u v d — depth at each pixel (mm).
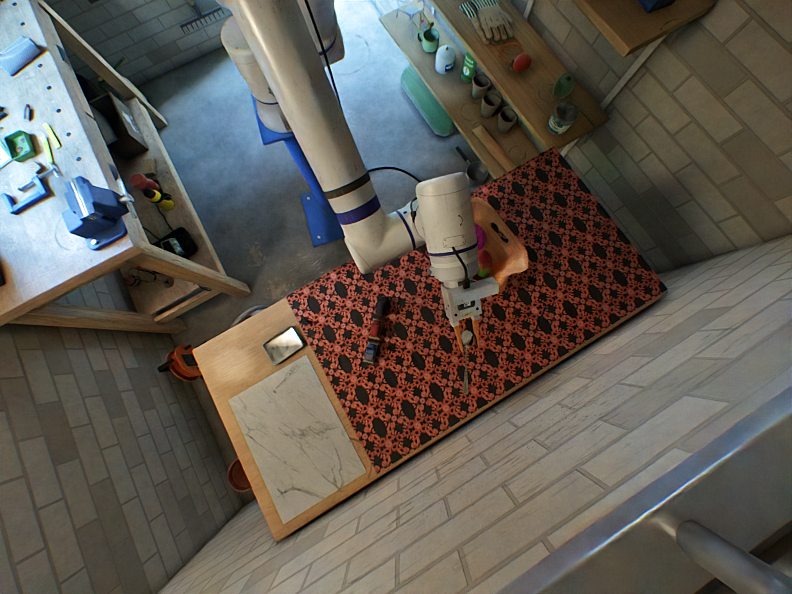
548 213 981
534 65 1168
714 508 237
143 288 1592
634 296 922
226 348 913
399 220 621
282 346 908
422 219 549
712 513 237
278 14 406
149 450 1278
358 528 660
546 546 359
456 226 516
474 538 437
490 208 895
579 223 972
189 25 1999
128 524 1060
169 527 1184
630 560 231
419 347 903
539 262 949
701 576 229
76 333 1257
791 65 698
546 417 654
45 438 974
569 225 971
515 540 393
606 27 739
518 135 1538
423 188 511
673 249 1175
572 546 248
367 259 619
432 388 879
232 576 802
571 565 234
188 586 919
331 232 1885
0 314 927
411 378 886
